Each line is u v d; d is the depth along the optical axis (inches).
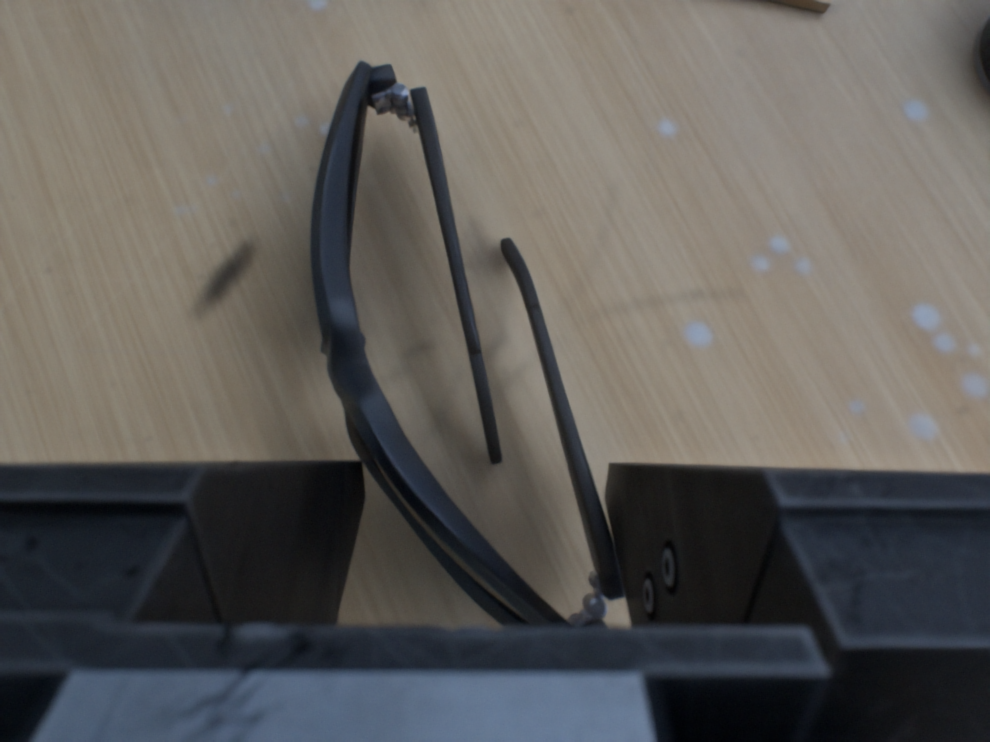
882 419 7.15
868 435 7.12
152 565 2.40
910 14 8.01
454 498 7.03
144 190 7.68
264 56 7.98
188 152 7.76
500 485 7.06
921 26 7.98
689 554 3.75
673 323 7.35
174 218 7.62
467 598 6.85
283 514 3.80
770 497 2.69
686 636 2.03
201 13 8.09
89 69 7.97
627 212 7.59
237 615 3.11
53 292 7.47
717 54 7.94
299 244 7.55
